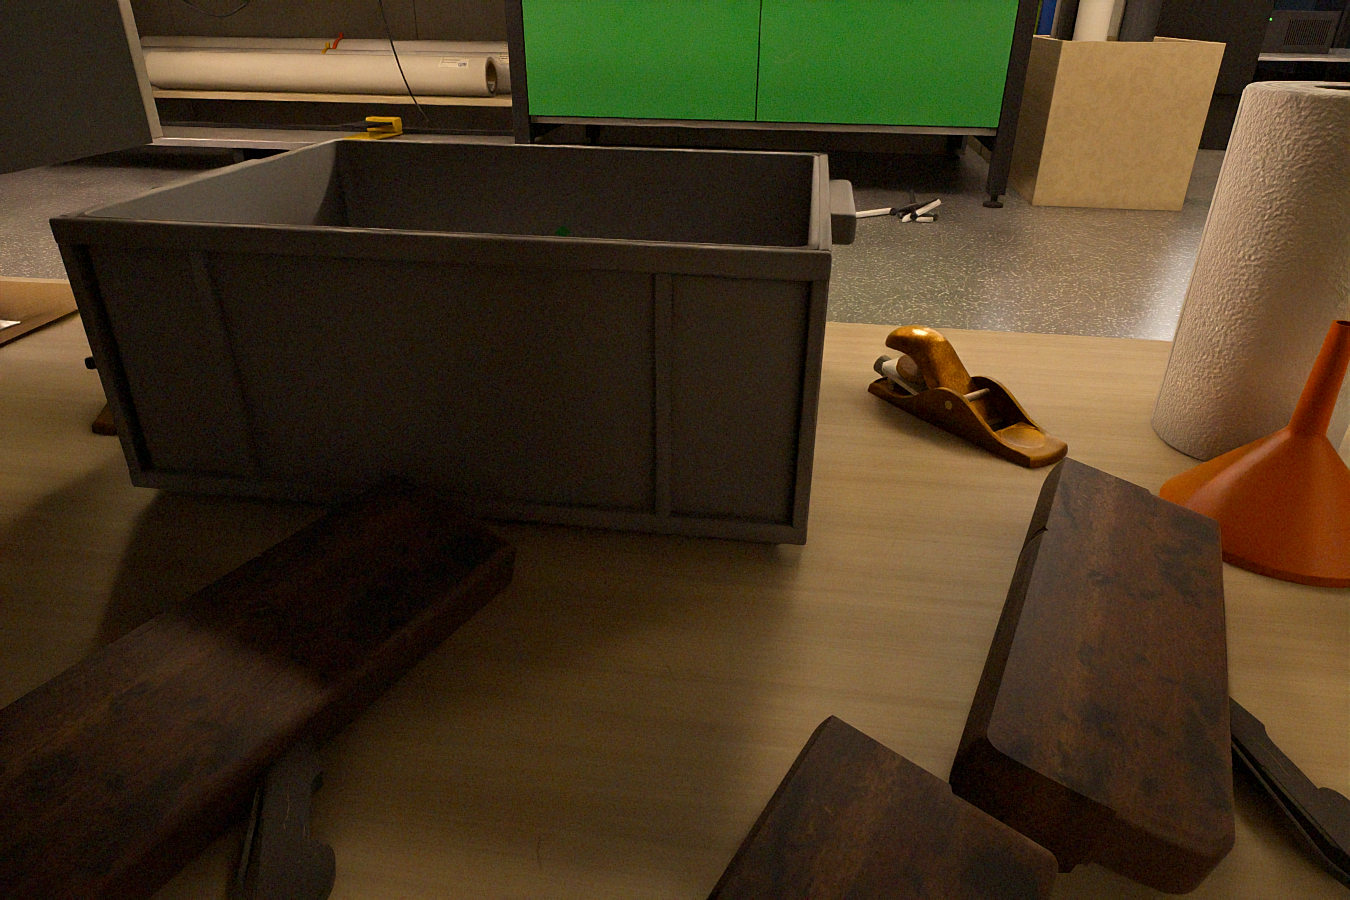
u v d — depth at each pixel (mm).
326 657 354
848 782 286
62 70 753
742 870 254
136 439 508
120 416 496
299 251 434
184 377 485
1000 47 1910
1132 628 368
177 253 451
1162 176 2022
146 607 434
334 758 349
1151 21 1922
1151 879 291
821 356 421
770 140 2848
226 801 306
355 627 370
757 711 374
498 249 419
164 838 284
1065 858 301
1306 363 528
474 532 436
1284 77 5134
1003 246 1735
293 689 338
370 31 2877
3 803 281
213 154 2665
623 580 457
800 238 683
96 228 445
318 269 444
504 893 297
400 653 374
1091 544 416
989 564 473
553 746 355
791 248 405
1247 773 329
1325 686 391
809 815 273
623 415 456
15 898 259
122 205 483
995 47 1912
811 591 450
